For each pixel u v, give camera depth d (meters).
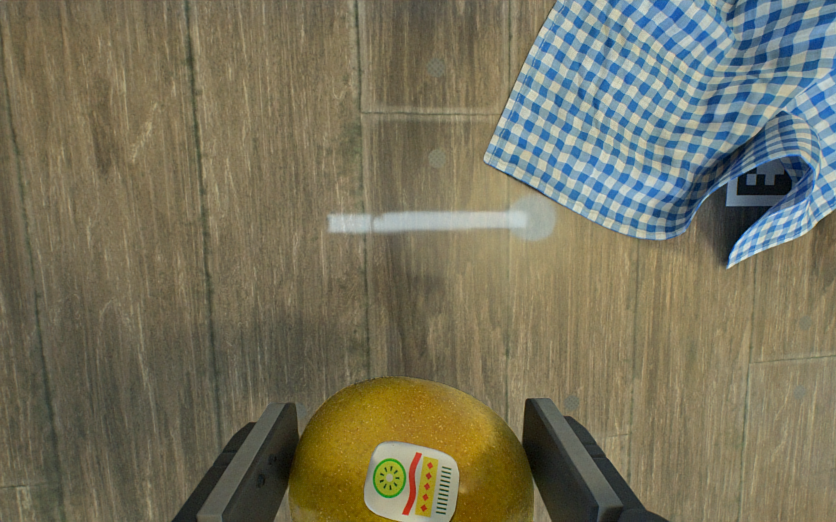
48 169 0.188
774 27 0.206
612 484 0.074
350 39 0.201
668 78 0.221
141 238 0.197
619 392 0.243
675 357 0.246
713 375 0.251
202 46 0.192
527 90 0.214
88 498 0.207
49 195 0.190
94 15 0.184
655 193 0.225
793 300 0.253
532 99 0.215
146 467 0.209
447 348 0.225
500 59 0.212
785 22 0.201
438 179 0.214
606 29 0.216
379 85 0.205
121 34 0.187
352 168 0.207
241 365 0.210
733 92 0.210
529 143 0.216
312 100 0.201
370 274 0.215
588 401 0.241
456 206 0.217
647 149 0.225
